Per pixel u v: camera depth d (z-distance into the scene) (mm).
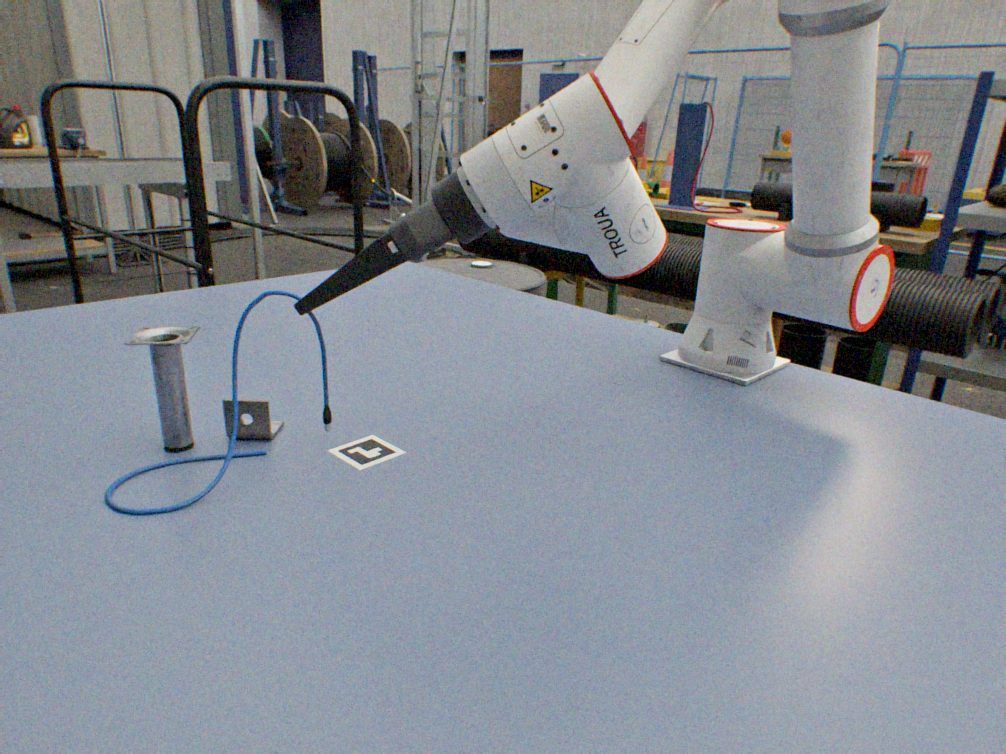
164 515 644
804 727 444
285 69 22212
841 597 570
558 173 603
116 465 729
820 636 525
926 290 1870
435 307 1378
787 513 691
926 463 809
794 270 939
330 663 480
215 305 1329
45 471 712
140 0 6095
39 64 6078
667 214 2805
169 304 1323
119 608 524
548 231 719
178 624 510
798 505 707
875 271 917
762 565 607
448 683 467
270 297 1401
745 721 447
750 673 486
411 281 1584
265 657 483
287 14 21512
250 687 457
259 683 461
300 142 8477
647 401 955
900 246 2266
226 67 6743
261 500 676
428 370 1037
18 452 748
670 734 435
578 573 586
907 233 2410
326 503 675
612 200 634
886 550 637
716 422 897
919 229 2485
